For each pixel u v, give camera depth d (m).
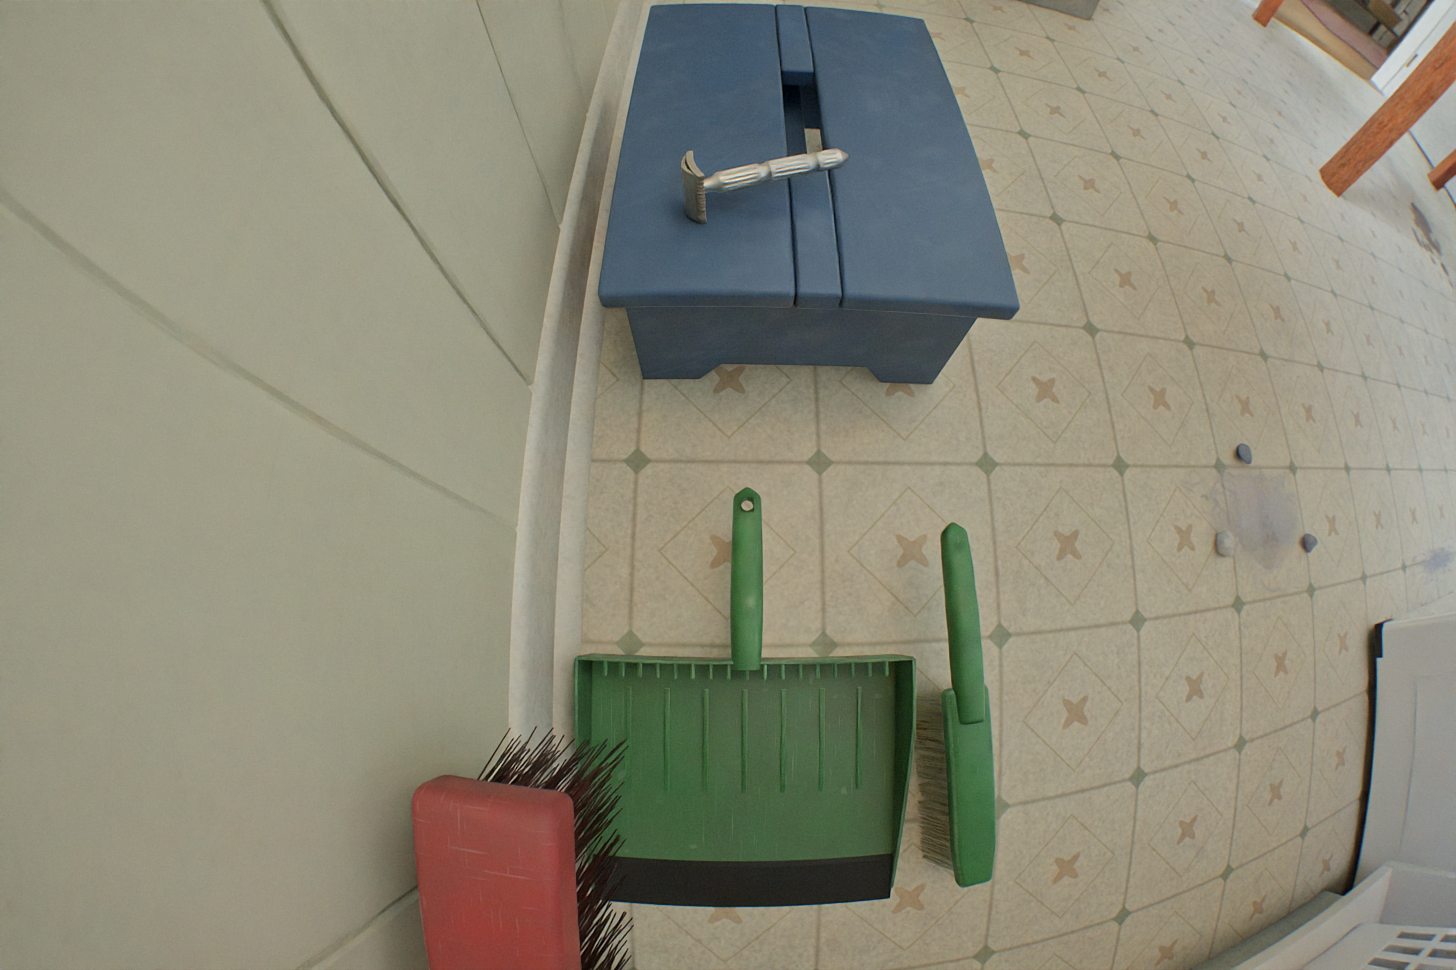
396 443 0.220
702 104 0.379
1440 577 0.431
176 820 0.081
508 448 0.354
